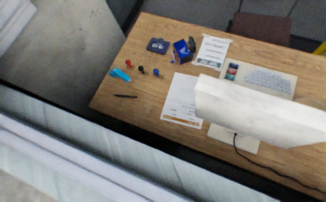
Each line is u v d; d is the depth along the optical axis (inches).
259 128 23.52
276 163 30.01
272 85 33.24
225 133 31.78
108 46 44.35
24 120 19.03
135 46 40.18
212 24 75.84
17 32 28.67
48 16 29.45
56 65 33.03
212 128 32.28
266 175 29.60
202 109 25.45
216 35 38.95
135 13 81.06
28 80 29.29
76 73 37.96
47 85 32.71
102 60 44.06
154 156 16.54
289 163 29.81
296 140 22.30
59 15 30.40
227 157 31.06
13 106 19.70
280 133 22.20
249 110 19.35
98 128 17.93
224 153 31.31
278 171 29.61
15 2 27.62
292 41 69.48
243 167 30.32
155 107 35.22
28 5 28.81
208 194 15.14
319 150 29.97
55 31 30.69
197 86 19.58
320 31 69.79
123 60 39.35
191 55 35.21
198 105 24.49
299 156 29.99
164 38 40.07
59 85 35.08
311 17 72.11
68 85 37.09
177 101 35.12
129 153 16.86
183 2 81.11
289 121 18.02
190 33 39.79
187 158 60.12
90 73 41.77
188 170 15.88
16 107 19.63
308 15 72.54
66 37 32.99
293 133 20.56
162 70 37.61
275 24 49.94
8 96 20.17
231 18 75.82
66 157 15.71
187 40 39.30
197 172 15.75
